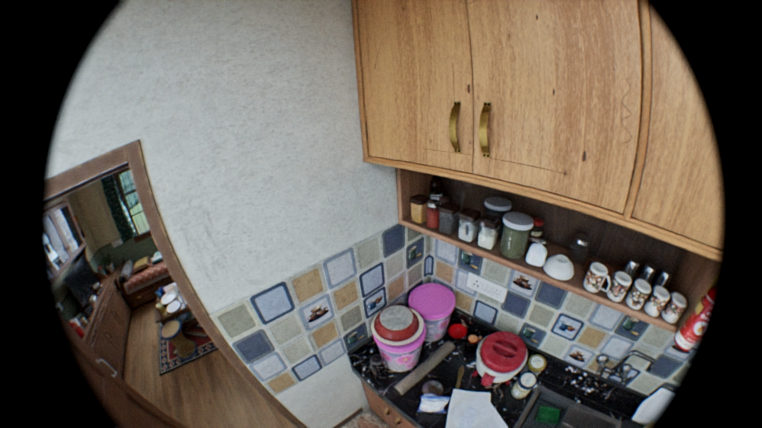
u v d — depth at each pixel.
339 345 1.081
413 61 0.585
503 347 0.966
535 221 0.804
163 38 0.312
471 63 0.474
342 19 0.641
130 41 0.251
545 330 0.938
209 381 1.573
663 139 0.217
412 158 0.724
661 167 0.235
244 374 0.729
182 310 1.908
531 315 0.987
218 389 1.519
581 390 0.770
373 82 0.723
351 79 0.752
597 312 0.707
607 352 0.671
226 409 1.350
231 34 0.439
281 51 0.559
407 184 1.065
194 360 1.755
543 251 0.689
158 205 0.446
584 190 0.386
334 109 0.748
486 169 0.556
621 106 0.266
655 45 0.161
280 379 0.870
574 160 0.385
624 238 0.576
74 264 1.316
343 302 1.020
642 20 0.155
